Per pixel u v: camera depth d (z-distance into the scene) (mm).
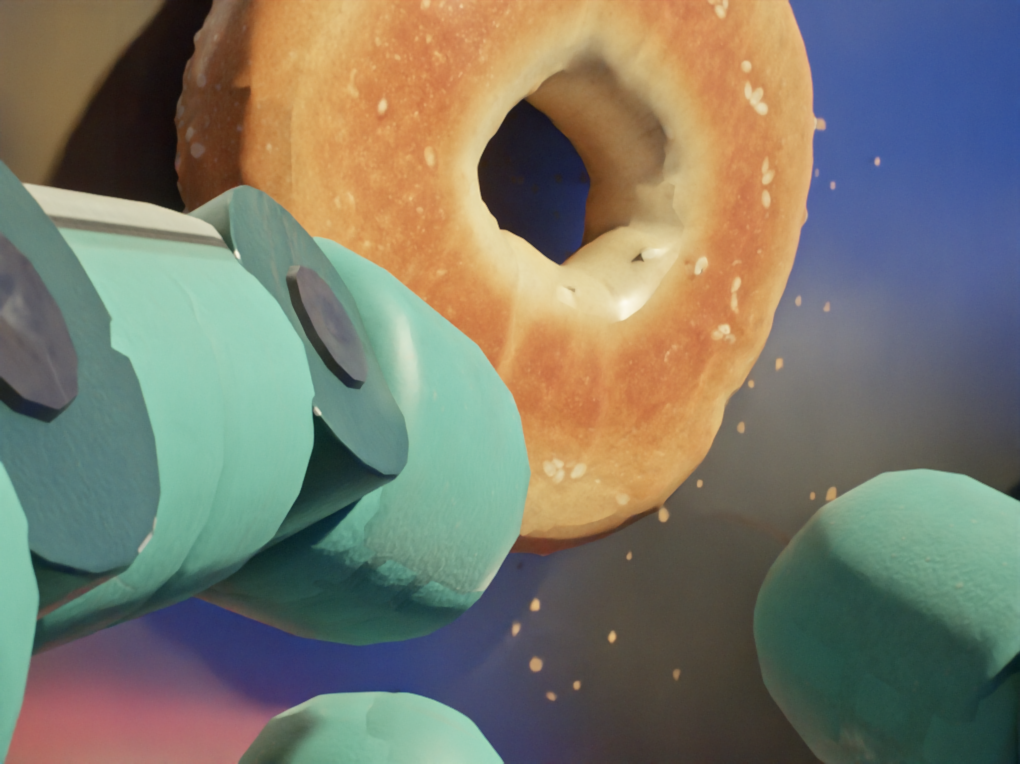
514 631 247
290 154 188
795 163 235
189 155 194
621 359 219
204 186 192
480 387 109
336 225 192
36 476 56
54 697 206
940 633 110
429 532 104
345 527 97
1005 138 306
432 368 102
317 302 93
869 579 115
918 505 118
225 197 91
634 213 225
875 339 289
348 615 106
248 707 222
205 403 73
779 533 278
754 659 276
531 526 216
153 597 78
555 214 246
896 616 113
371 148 193
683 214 225
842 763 119
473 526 108
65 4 201
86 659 208
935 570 113
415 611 109
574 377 215
